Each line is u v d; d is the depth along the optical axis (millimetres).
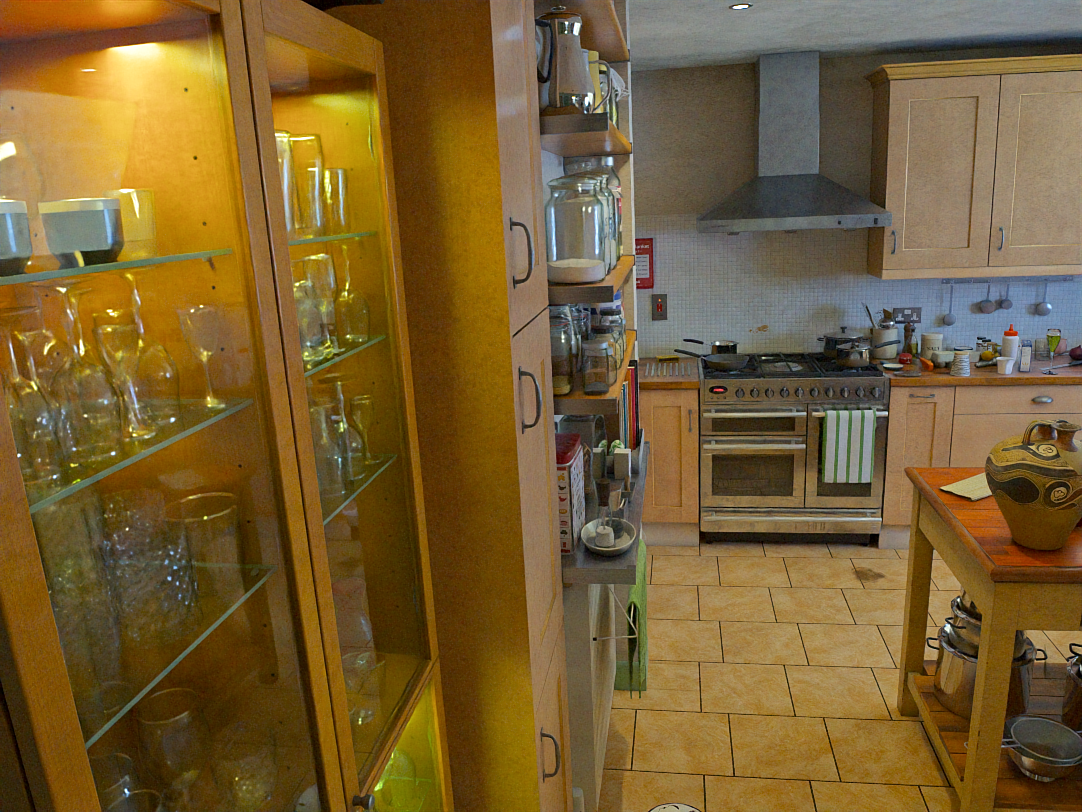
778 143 3937
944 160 3779
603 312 2206
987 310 4182
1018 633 2348
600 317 2323
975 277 4188
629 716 2861
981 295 4205
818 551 4087
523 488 1397
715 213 3882
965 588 2156
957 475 2519
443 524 1396
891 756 2573
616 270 2092
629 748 2691
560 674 1807
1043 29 3454
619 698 2969
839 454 3867
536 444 1570
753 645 3269
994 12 3080
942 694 2489
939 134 3754
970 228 3830
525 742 1483
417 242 1278
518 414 1360
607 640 2573
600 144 2069
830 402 3882
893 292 4274
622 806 2430
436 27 1191
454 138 1228
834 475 3896
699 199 4318
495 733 1489
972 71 3644
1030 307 4180
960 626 2397
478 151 1227
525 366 1427
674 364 4366
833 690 2939
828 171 4178
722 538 4242
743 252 4348
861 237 4230
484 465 1356
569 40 1685
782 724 2767
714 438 4021
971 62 3615
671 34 3290
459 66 1200
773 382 3901
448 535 1400
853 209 3768
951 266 3886
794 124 3904
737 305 4423
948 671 2452
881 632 3306
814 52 3813
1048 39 3704
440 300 1296
